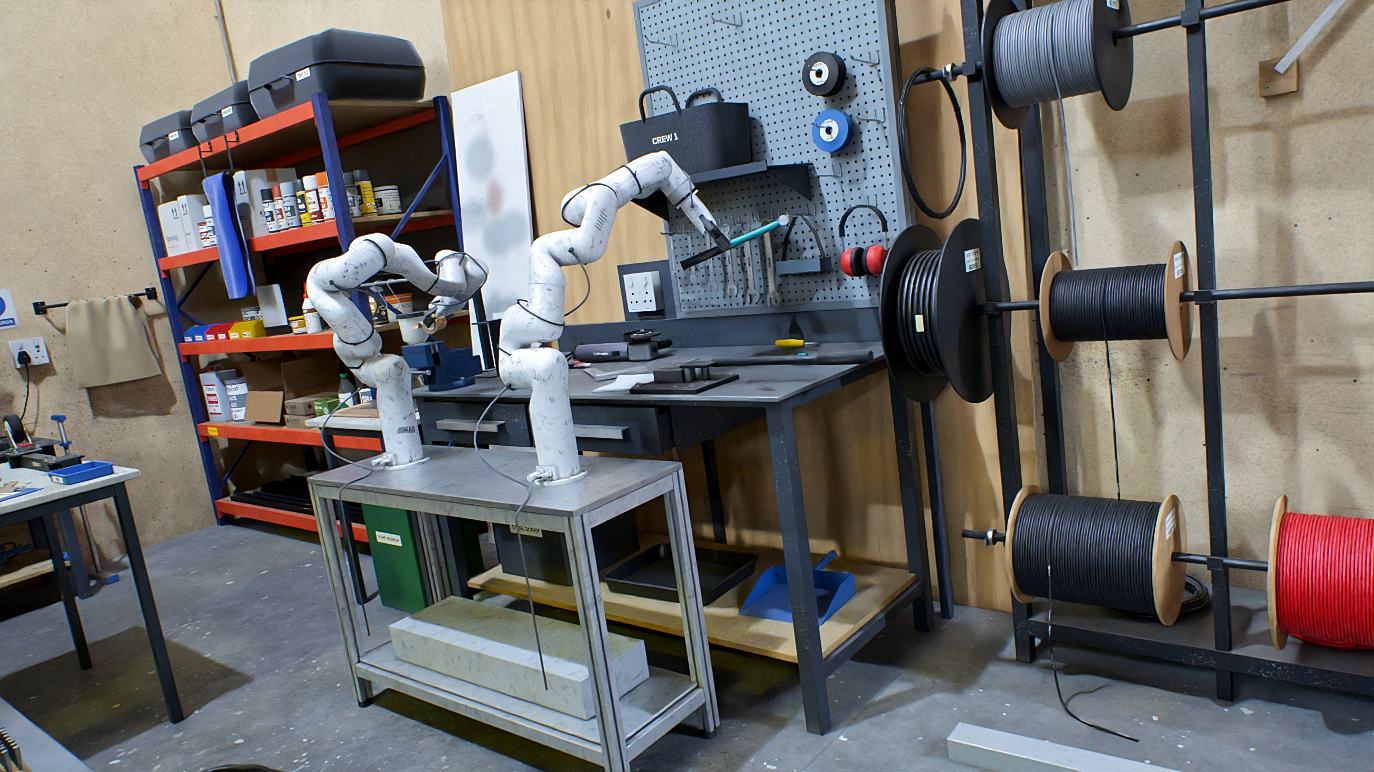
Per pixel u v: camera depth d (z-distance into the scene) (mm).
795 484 2114
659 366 2739
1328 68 2086
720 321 2974
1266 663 2041
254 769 2398
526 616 2535
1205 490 2443
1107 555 2077
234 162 4802
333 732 2557
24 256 4391
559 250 2140
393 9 4152
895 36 2443
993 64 2021
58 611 3950
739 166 2506
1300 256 2197
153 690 3004
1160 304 1931
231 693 2899
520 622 2500
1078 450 2633
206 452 4945
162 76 4859
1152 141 2343
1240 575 2434
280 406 4357
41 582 4424
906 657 2526
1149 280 1953
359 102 3697
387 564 3389
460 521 3404
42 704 3017
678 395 2211
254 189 4073
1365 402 2179
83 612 3891
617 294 3487
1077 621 2332
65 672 3261
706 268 2962
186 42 4950
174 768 2483
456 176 3995
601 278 3527
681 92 2872
